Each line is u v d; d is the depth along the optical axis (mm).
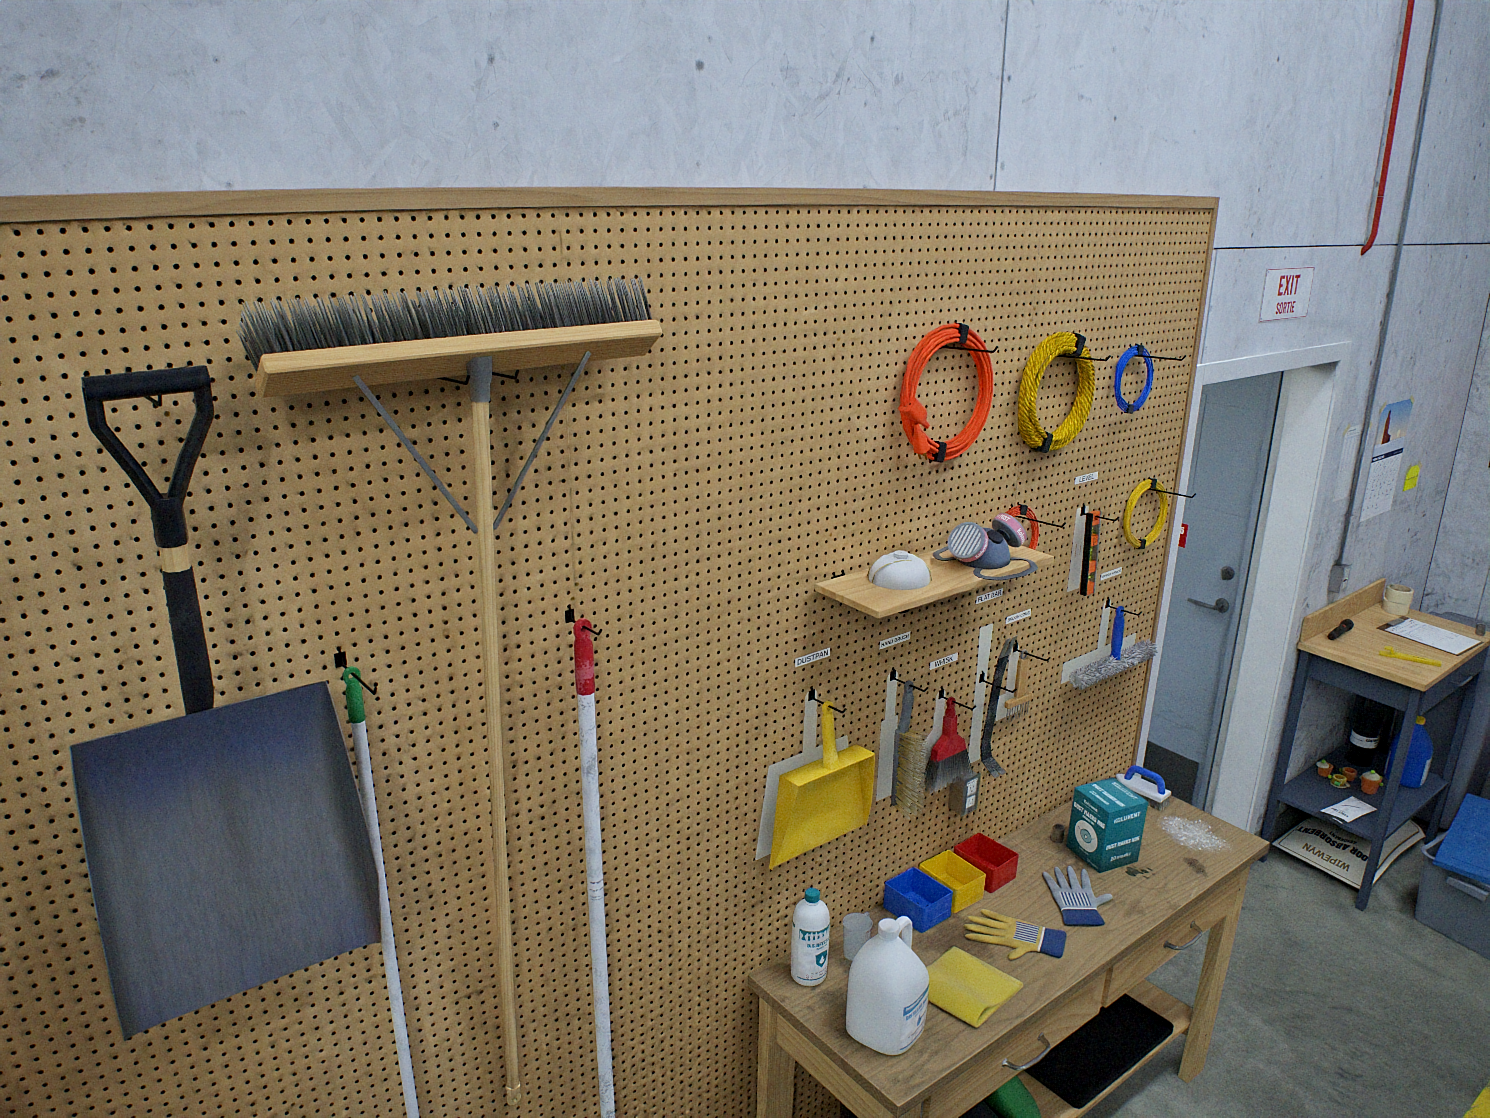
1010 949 2559
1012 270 2384
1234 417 4110
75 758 1325
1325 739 4520
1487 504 4528
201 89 1350
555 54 1630
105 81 1282
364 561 1642
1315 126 3090
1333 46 3038
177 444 1430
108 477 1387
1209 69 2684
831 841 2543
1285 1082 3227
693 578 2057
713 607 2109
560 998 2145
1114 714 3228
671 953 2309
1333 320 3489
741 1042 2548
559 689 1936
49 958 1501
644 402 1878
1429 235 3808
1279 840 4370
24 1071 1519
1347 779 4317
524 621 1850
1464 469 4576
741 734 2255
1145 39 2493
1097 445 2774
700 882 2303
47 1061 1537
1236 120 2821
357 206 1483
